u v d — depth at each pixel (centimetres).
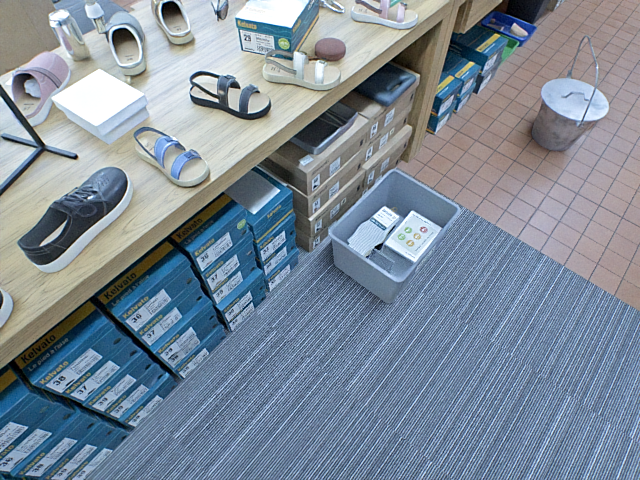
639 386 150.6
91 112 100.1
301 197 149.8
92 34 130.1
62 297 81.0
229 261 128.5
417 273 175.4
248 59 123.4
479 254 180.8
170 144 95.3
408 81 158.3
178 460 136.3
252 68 121.0
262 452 137.9
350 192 174.0
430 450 138.7
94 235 87.9
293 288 171.0
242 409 145.2
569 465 136.5
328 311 165.7
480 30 232.3
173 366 139.8
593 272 176.6
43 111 107.6
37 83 108.1
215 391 148.4
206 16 136.1
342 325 162.5
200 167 97.3
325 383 150.4
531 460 137.2
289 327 161.9
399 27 132.3
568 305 168.0
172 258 109.3
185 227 114.8
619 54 263.8
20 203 93.3
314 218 159.2
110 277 88.4
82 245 86.0
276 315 164.5
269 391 148.7
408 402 147.1
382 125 164.6
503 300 169.0
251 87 108.7
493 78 248.3
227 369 152.8
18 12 221.8
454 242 184.1
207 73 109.6
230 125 107.8
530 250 182.2
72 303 83.9
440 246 182.9
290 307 166.4
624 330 162.4
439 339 159.8
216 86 112.7
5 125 107.2
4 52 235.8
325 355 156.0
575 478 134.4
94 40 128.3
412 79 159.3
